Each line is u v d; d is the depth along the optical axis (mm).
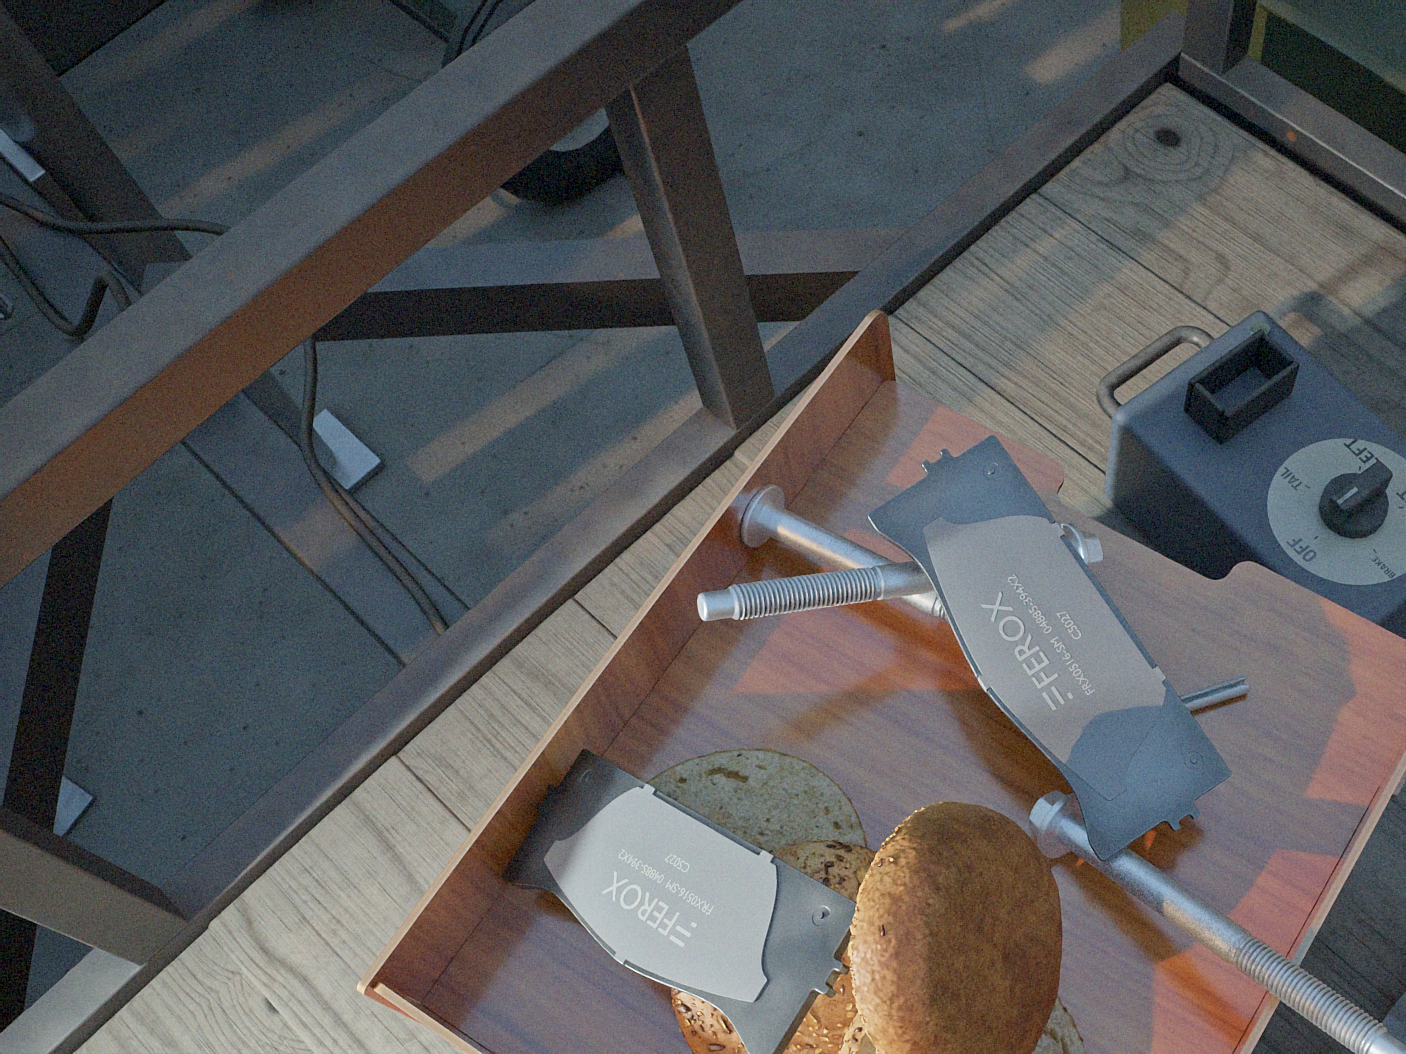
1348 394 746
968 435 570
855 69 1619
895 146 1576
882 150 1574
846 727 528
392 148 543
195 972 749
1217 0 877
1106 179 914
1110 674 483
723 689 535
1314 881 501
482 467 1446
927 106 1595
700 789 498
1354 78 1013
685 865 452
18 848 613
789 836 494
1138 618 539
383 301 960
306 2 1697
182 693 1368
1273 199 904
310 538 878
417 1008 457
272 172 1600
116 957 739
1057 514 556
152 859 1308
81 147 1018
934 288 885
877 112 1595
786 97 1608
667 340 1493
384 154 542
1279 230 895
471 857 478
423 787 778
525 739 788
